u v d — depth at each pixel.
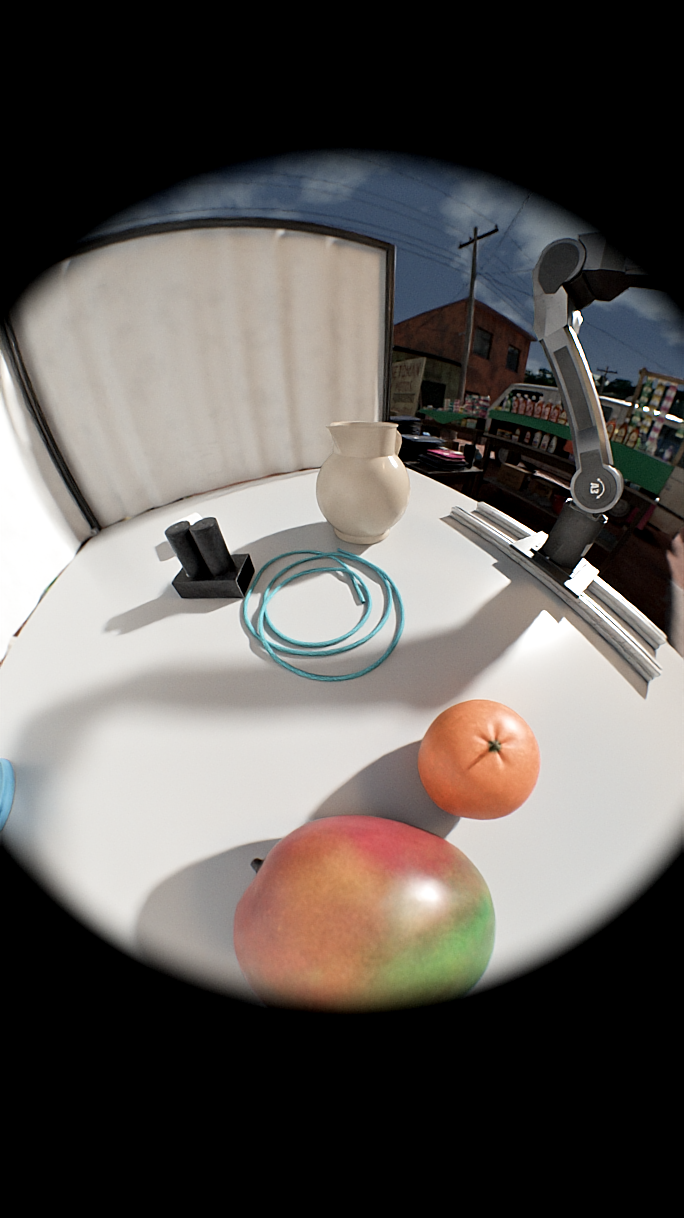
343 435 0.226
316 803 0.109
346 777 0.123
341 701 0.166
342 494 0.258
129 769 0.105
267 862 0.054
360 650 0.201
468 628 0.213
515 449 1.718
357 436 0.227
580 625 0.201
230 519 0.413
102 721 0.127
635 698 0.121
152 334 0.263
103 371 0.257
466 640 0.203
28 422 0.194
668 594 1.067
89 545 0.392
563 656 0.175
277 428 0.555
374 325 0.428
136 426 0.373
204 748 0.130
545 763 0.109
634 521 0.929
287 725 0.150
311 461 0.660
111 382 0.281
